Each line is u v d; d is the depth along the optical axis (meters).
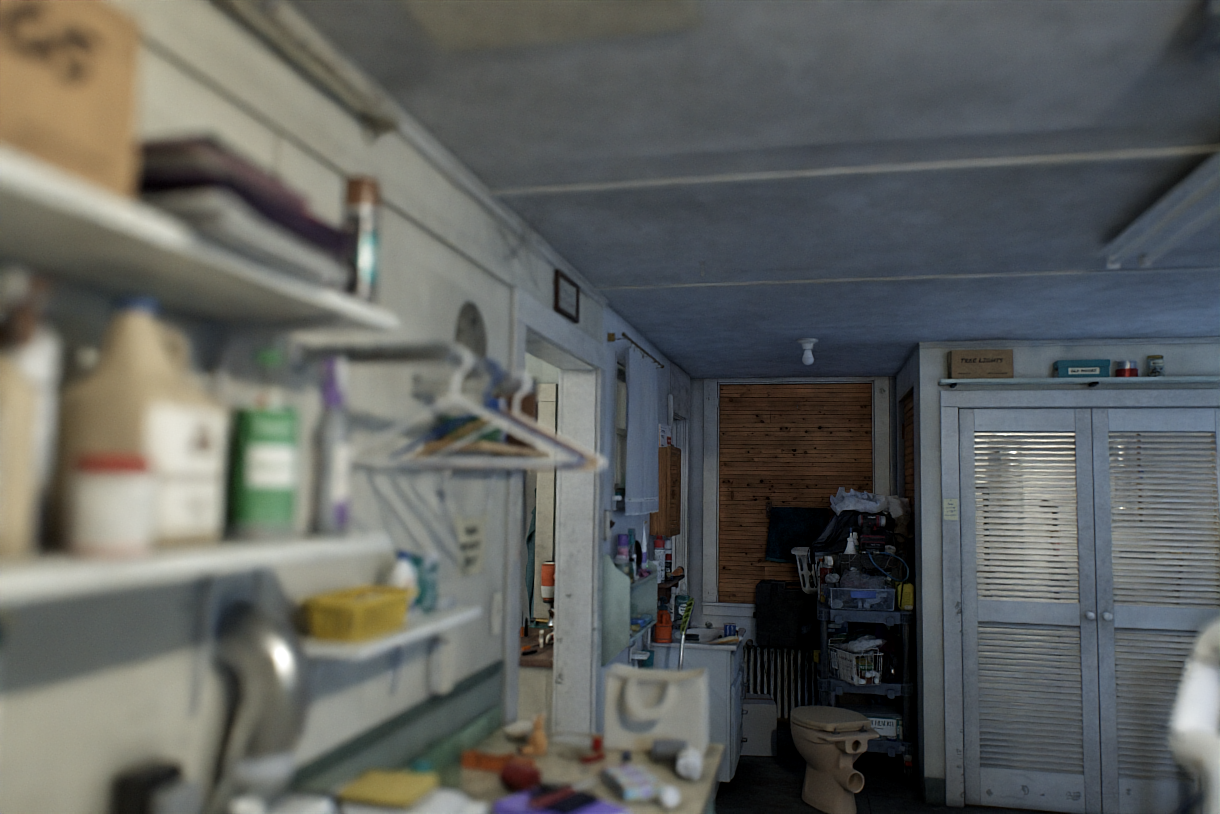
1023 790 4.619
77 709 1.133
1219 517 4.526
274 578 1.547
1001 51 1.673
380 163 1.928
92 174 0.865
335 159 1.722
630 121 2.018
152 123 1.264
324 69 1.600
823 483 6.383
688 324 4.477
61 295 1.111
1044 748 4.616
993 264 3.218
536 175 2.377
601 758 2.311
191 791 1.210
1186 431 4.599
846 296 3.781
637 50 1.691
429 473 2.170
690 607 4.468
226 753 1.388
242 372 1.462
